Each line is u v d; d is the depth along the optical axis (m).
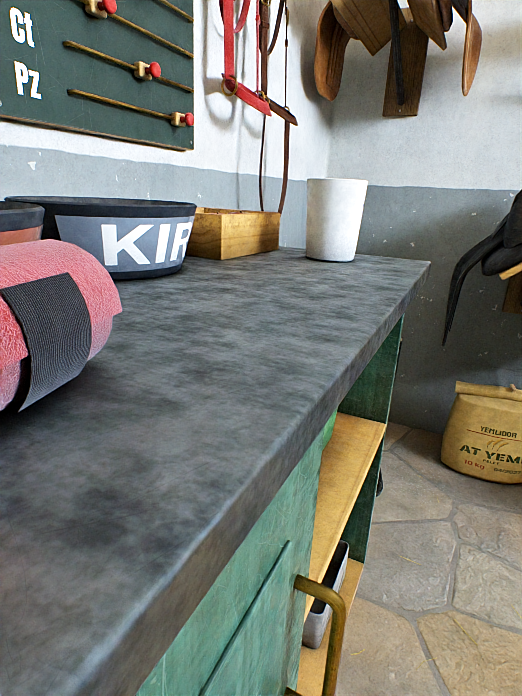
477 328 1.633
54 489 0.160
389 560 1.161
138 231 0.488
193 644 0.175
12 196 0.542
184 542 0.139
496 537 1.259
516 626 0.997
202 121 0.948
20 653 0.104
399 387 1.827
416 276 0.638
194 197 0.971
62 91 0.609
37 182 0.624
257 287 0.514
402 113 1.525
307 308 0.430
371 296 0.496
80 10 0.611
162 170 0.860
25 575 0.125
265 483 0.188
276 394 0.244
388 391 0.878
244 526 0.174
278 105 1.149
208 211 0.915
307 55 1.373
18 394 0.195
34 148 0.611
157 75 0.713
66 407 0.219
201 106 0.936
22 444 0.186
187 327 0.354
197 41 0.885
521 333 1.574
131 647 0.115
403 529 1.273
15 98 0.552
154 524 0.146
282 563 0.262
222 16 0.903
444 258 1.618
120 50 0.687
